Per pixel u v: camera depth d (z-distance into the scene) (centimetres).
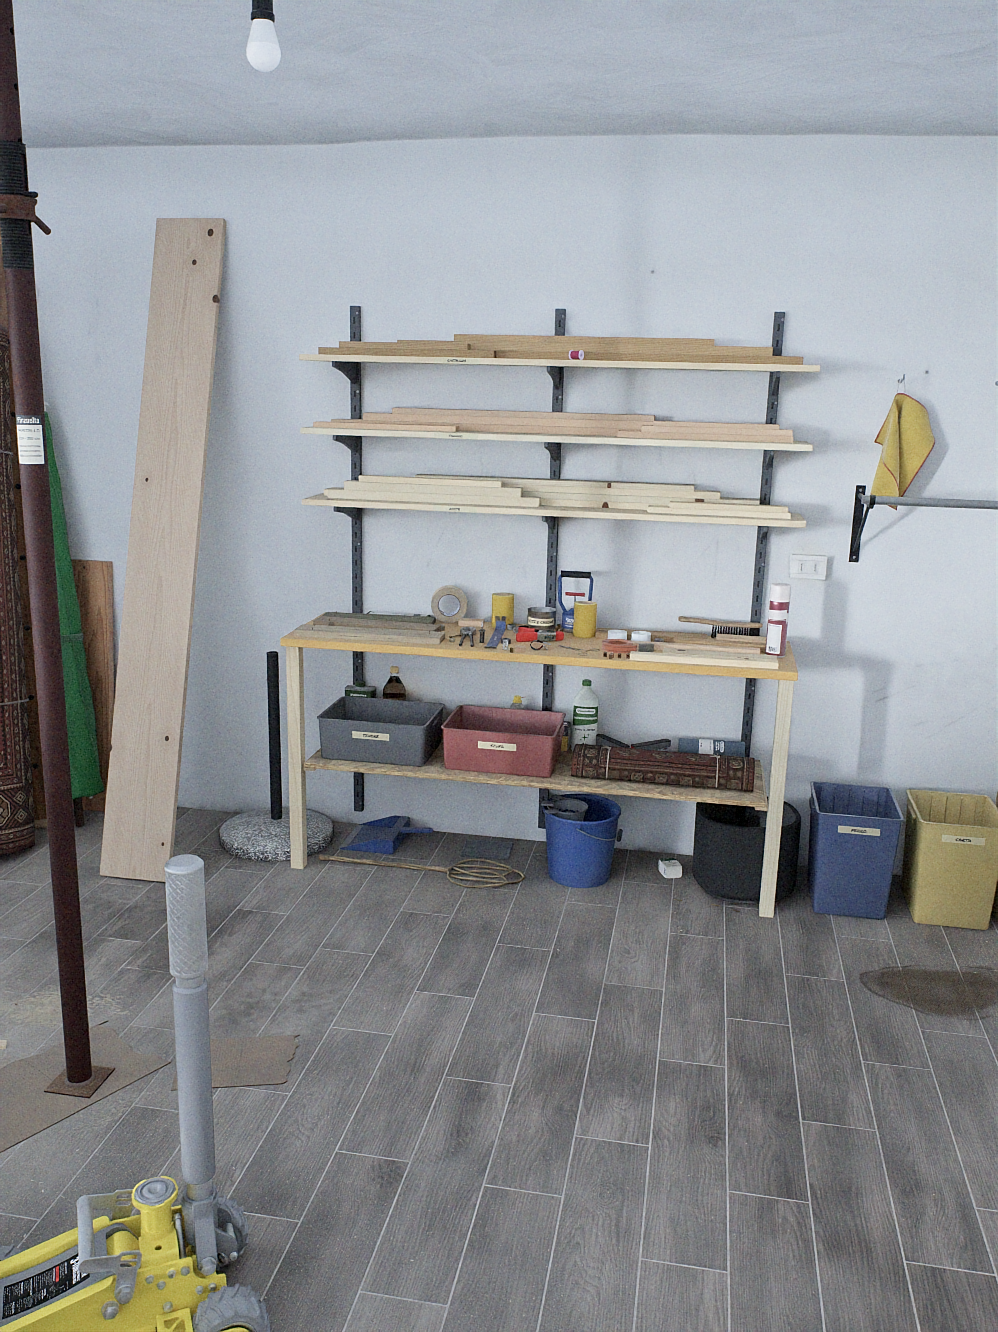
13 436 413.2
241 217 394.9
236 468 416.5
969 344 362.3
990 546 375.3
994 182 350.2
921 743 394.6
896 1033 306.9
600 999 320.4
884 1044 301.7
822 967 340.8
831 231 361.8
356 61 290.1
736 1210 239.8
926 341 364.3
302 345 401.3
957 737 391.8
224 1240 203.8
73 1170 246.9
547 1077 283.9
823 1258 227.2
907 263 360.0
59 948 266.2
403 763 387.7
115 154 397.4
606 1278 220.8
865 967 341.4
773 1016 313.7
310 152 385.6
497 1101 274.0
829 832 366.9
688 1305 214.8
